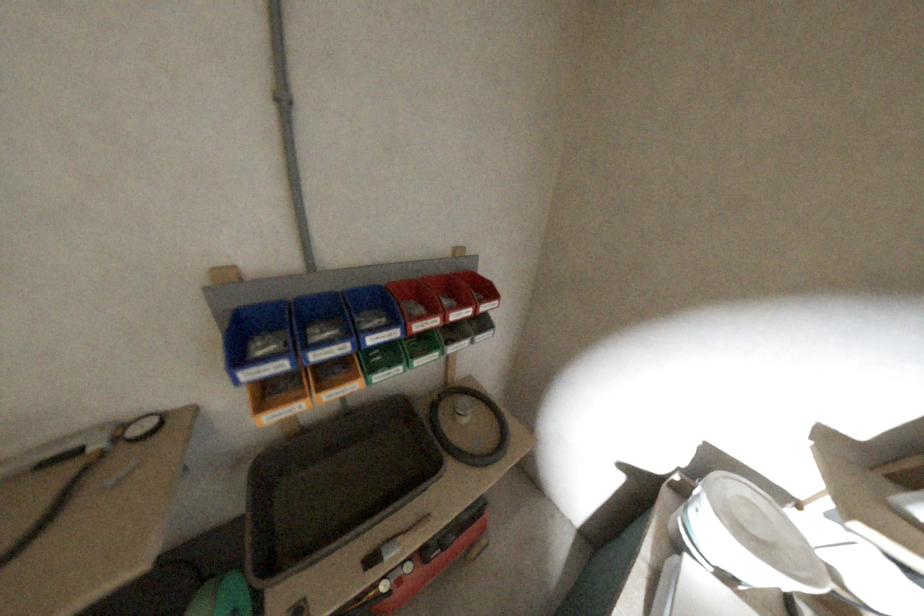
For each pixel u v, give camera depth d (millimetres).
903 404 354
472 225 762
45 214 243
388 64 438
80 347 304
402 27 421
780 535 422
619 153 732
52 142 229
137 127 267
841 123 353
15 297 251
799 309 458
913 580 349
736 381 587
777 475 516
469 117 599
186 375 425
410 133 526
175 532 508
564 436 1181
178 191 326
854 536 404
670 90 574
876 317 362
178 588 432
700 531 503
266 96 349
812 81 367
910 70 306
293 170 404
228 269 396
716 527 465
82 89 228
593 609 605
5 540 232
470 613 868
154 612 400
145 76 253
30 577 211
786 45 380
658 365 765
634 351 826
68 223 257
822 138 374
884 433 373
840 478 362
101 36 222
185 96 286
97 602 405
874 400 376
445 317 575
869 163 339
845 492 339
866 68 326
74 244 267
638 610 451
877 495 338
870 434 385
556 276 1043
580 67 753
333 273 517
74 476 276
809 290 438
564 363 1100
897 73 312
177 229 343
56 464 296
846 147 354
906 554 279
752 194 494
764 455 540
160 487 298
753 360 549
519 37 582
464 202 705
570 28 670
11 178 223
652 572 521
